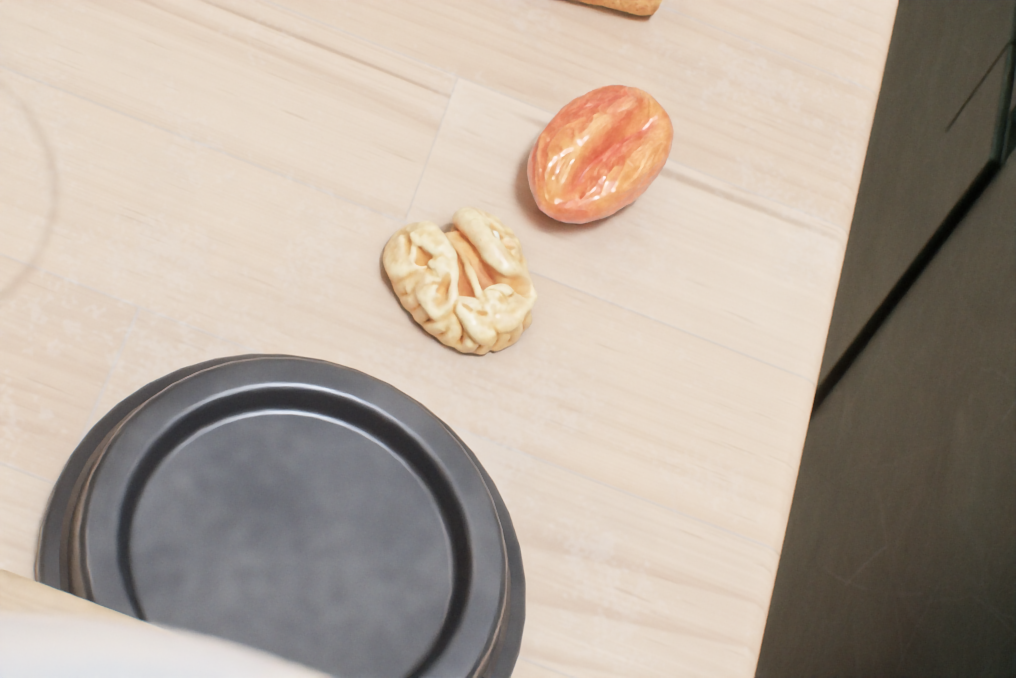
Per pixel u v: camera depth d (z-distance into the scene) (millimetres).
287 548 401
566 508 434
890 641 698
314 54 476
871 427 821
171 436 403
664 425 450
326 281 446
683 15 511
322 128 466
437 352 445
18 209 436
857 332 883
